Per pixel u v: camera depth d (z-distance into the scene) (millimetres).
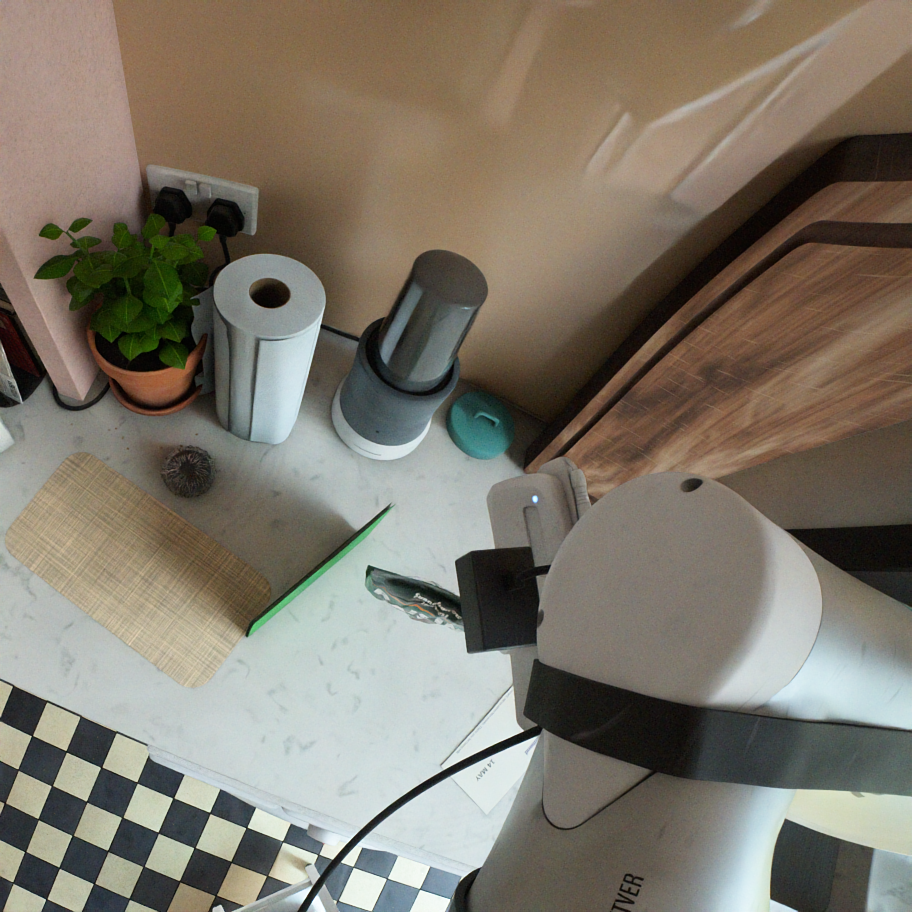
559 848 169
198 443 807
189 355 673
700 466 580
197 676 763
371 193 541
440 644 758
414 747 741
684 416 532
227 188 606
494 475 788
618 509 181
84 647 774
